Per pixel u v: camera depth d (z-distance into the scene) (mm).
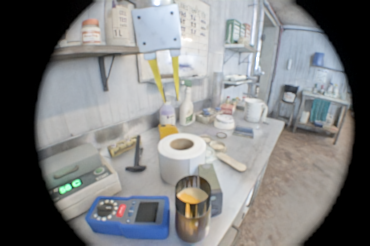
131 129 691
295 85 2719
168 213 300
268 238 1008
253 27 1350
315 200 1304
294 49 2731
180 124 850
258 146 645
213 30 993
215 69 1160
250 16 1416
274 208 1270
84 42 352
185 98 811
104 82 539
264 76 2778
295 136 2711
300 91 2920
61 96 435
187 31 789
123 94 624
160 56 702
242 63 1559
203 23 871
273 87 3269
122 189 398
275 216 1190
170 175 411
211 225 312
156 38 229
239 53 1431
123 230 257
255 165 518
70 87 451
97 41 372
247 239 1016
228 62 1300
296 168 1812
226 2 1017
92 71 496
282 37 2798
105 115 585
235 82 1192
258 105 861
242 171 481
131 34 568
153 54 255
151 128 788
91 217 265
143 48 234
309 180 1589
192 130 786
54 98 417
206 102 1162
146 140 671
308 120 2881
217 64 1163
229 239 544
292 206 1273
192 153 401
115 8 376
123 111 646
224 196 391
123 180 432
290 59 2759
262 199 1376
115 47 370
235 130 760
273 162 1945
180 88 900
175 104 904
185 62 851
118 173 459
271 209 1262
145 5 198
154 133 741
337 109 2520
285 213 1209
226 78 1241
